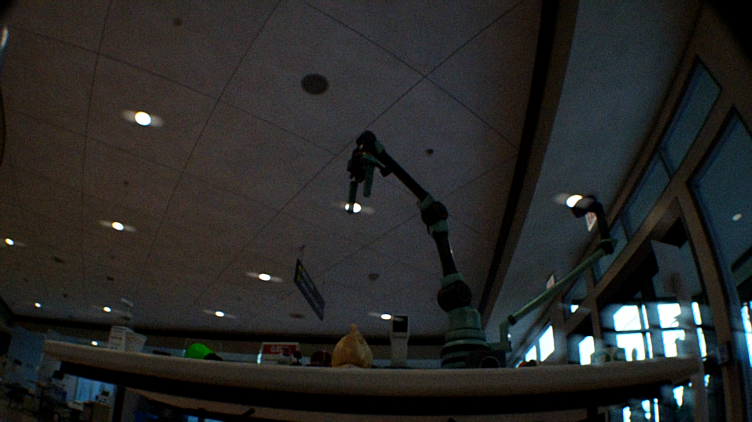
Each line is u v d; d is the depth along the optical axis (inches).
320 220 196.89
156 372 28.29
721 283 67.25
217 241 220.91
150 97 123.23
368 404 26.44
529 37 95.80
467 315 42.15
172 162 158.16
